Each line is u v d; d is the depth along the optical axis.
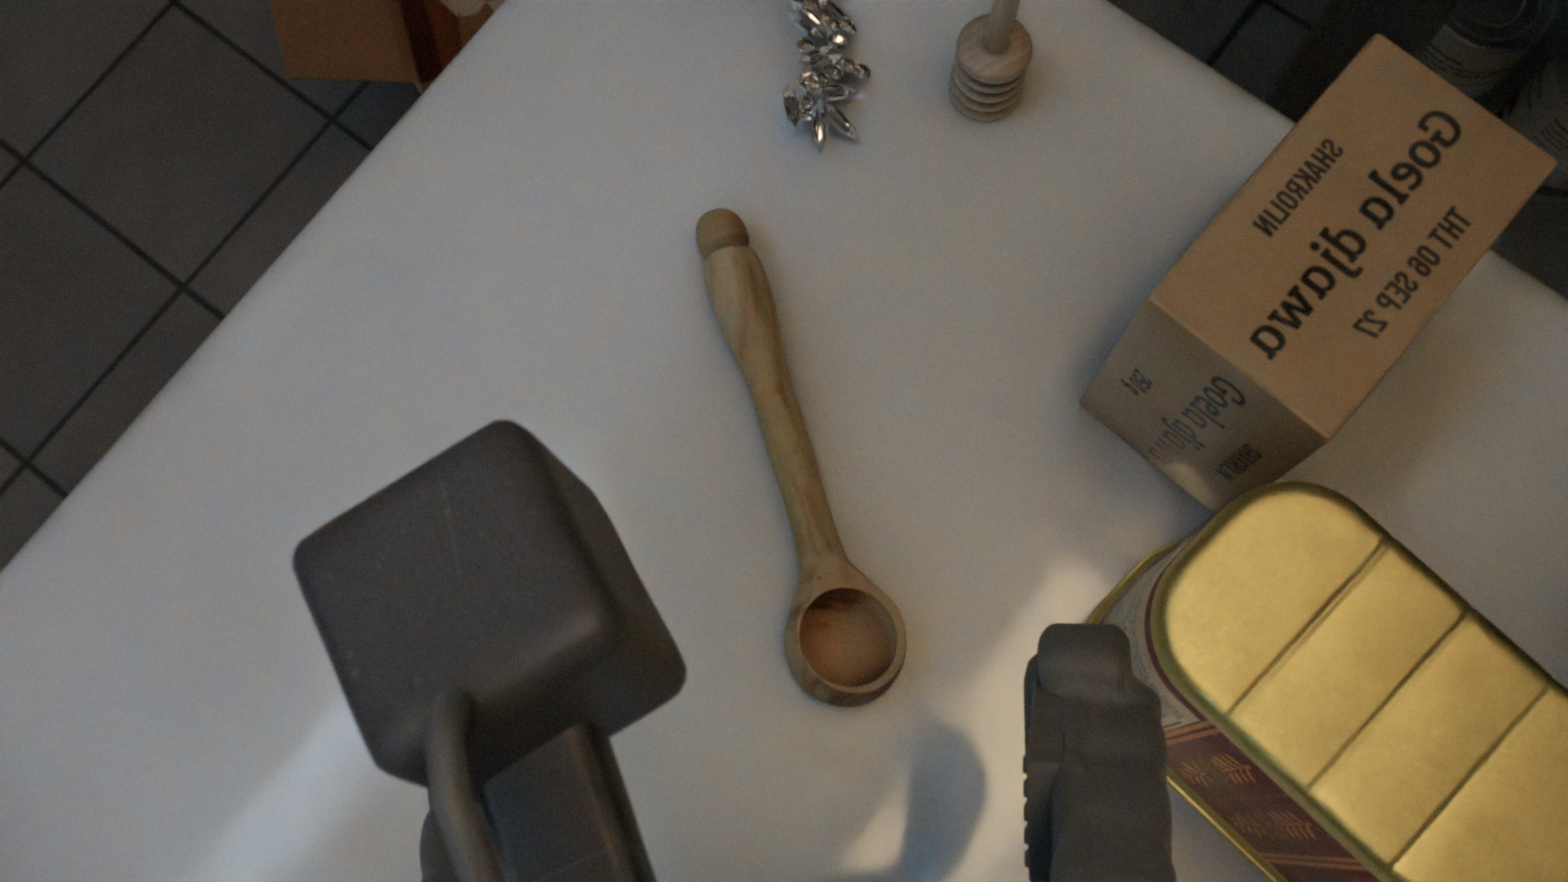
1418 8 0.490
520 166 0.433
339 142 1.380
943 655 0.396
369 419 0.417
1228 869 0.381
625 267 0.425
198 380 0.422
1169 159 0.427
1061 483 0.406
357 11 1.163
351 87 1.393
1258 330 0.326
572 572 0.124
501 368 0.419
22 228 1.370
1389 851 0.301
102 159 1.384
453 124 0.437
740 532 0.405
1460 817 0.302
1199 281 0.329
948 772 0.389
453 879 0.221
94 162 1.383
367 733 0.124
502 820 0.135
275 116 1.389
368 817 0.391
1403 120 0.336
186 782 0.395
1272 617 0.313
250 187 1.372
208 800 0.393
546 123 0.436
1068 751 0.242
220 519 0.411
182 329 1.341
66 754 0.397
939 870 0.383
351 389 0.419
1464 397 0.408
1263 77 1.364
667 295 0.422
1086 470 0.406
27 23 1.420
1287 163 0.335
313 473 0.413
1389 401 0.408
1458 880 0.299
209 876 0.389
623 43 0.442
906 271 0.422
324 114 1.389
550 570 0.125
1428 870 0.300
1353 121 0.337
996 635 0.397
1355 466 0.404
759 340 0.402
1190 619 0.313
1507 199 0.331
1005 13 0.387
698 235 0.416
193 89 1.398
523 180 0.432
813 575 0.381
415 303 0.424
